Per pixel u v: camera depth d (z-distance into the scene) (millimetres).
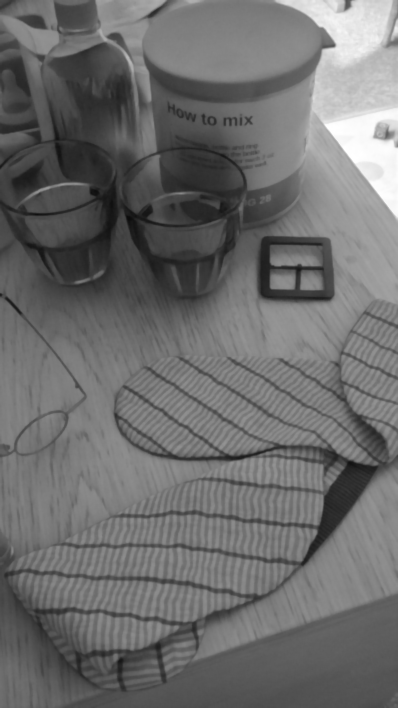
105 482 380
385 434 371
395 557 345
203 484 362
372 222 518
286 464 370
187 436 393
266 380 417
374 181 1982
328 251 488
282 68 423
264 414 401
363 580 338
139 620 312
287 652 418
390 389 400
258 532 350
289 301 466
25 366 438
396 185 1965
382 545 349
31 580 326
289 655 427
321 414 395
